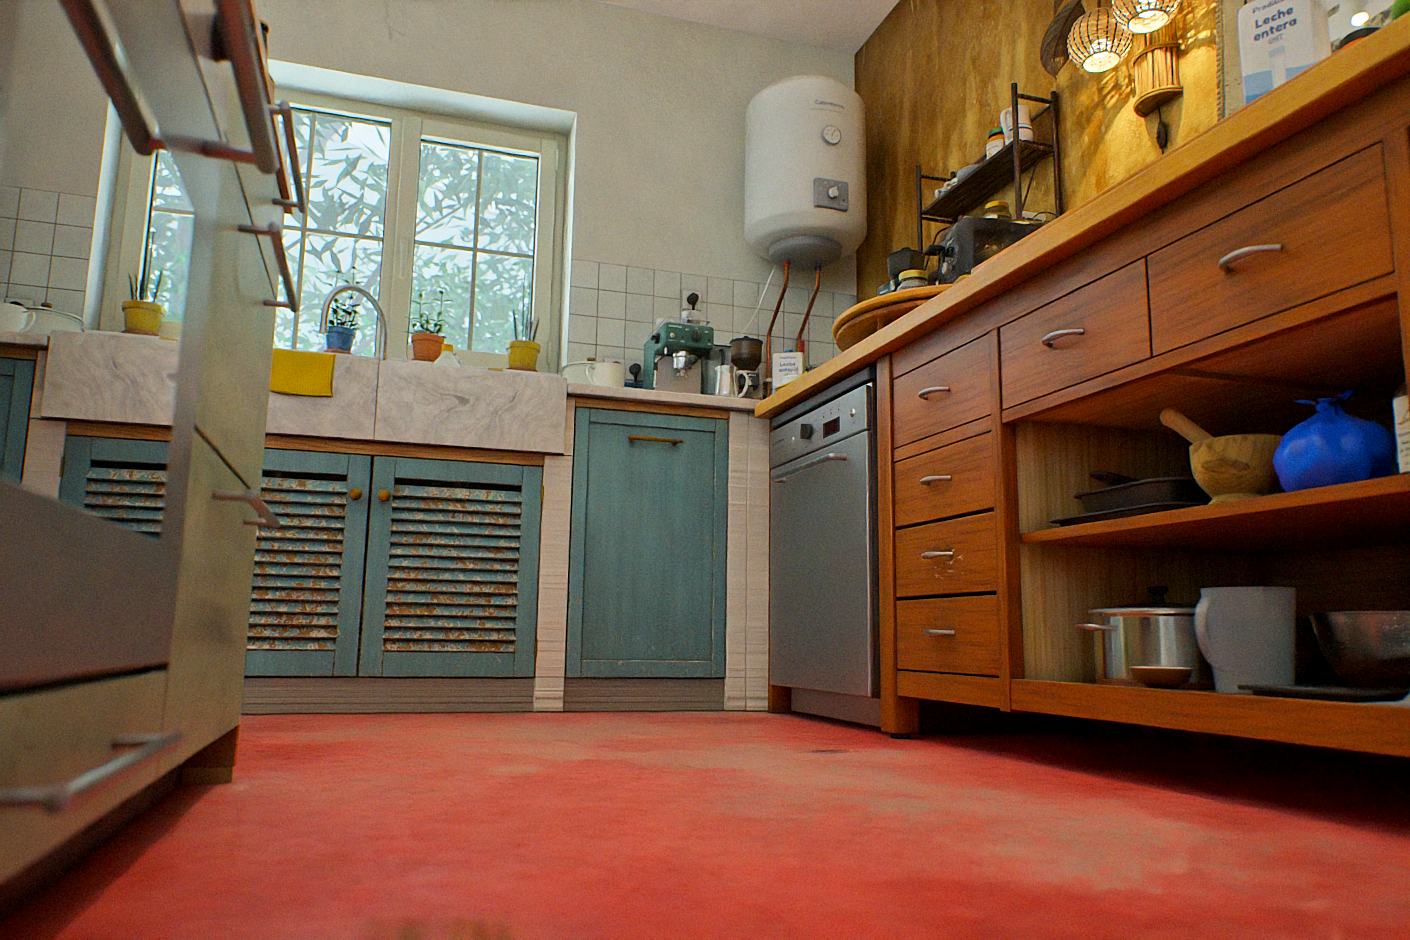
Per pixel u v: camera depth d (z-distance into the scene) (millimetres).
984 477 1858
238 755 1658
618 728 2252
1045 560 1809
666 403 2912
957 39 3250
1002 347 1830
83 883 811
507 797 1273
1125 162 2451
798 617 2591
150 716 812
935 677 1975
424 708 2603
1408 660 1389
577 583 2762
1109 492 1686
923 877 877
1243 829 1131
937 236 3290
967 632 1878
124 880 823
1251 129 1265
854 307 2398
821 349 3759
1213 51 2204
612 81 3664
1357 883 880
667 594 2843
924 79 3443
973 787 1425
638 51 3715
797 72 3913
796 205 3353
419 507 2661
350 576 2585
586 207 3560
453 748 1808
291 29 3333
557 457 2798
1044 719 2324
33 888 760
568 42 3634
